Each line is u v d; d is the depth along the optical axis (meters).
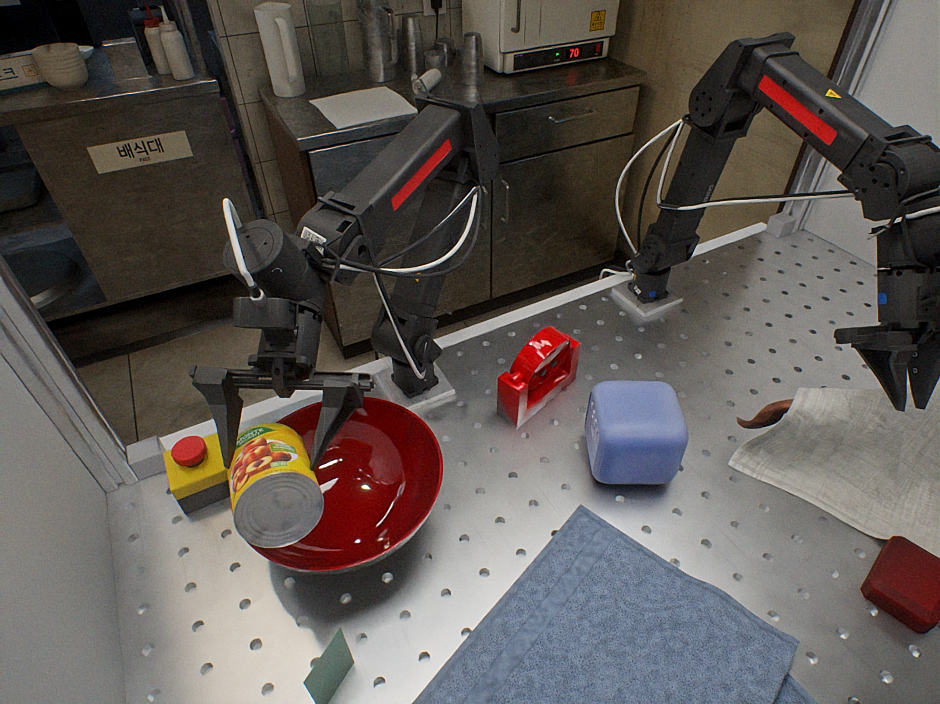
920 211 0.565
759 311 1.043
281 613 0.644
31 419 0.609
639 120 2.183
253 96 1.888
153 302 2.416
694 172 0.842
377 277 0.643
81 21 5.382
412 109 1.691
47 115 1.761
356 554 0.672
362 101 1.747
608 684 0.581
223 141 2.051
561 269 2.339
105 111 1.835
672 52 1.943
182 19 2.009
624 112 2.013
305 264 0.570
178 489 0.705
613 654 0.606
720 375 0.921
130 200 2.022
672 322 1.020
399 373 0.853
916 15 0.949
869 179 0.606
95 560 0.638
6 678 0.398
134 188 2.006
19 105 1.750
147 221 2.090
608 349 0.968
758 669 0.586
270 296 0.556
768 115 1.703
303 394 0.897
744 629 0.617
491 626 0.629
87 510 0.671
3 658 0.403
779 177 1.736
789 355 0.956
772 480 0.772
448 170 0.780
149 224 2.099
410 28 1.879
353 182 0.646
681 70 1.934
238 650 0.615
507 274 2.213
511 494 0.758
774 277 1.121
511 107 1.794
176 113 1.931
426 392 0.881
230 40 1.766
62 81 1.799
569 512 0.738
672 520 0.729
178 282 2.278
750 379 0.915
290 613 0.644
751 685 0.575
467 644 0.615
